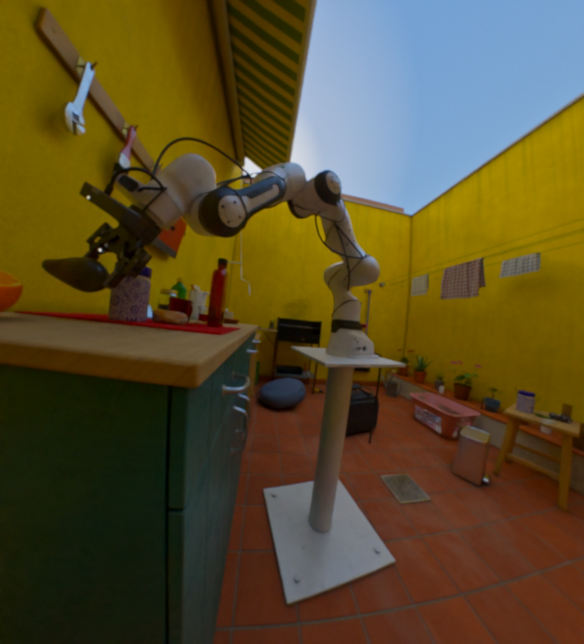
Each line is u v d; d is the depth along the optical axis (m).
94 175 0.505
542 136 1.378
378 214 3.053
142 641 0.159
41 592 0.147
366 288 3.018
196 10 0.809
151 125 0.699
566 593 0.493
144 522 0.162
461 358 2.078
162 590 0.162
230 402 0.448
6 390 0.147
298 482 0.995
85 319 0.356
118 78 0.506
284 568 0.575
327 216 0.671
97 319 0.367
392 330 3.071
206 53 1.003
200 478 0.220
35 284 0.396
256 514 0.780
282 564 0.586
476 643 0.406
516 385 1.509
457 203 2.246
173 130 0.854
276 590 0.519
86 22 0.379
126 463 0.160
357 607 0.489
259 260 2.824
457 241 2.239
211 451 0.273
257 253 2.820
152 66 0.629
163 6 0.603
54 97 0.360
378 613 0.476
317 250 2.926
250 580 0.539
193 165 0.364
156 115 0.714
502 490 0.952
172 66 0.740
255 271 2.817
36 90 0.325
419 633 0.431
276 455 1.210
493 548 0.652
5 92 0.280
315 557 0.617
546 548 0.637
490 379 1.735
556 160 1.296
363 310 3.010
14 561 0.144
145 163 0.694
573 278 1.204
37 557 0.148
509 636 0.413
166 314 0.476
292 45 0.924
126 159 0.562
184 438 0.170
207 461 0.252
